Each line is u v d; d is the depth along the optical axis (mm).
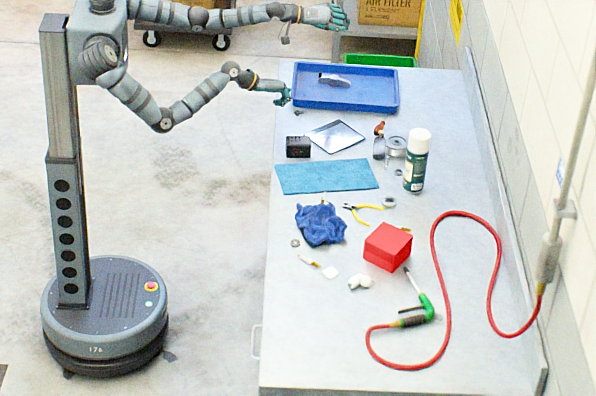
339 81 3656
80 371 3588
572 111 2421
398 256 2864
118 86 2951
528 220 2787
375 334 2674
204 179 4637
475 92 3530
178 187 4574
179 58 5501
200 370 3698
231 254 4230
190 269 4137
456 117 3566
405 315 2740
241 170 4713
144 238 4273
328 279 2835
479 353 2644
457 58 4083
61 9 5857
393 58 5009
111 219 4358
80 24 2972
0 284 3984
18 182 4519
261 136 4951
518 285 2761
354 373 2557
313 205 3047
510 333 2713
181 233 4317
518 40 3023
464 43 3930
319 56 5627
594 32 2280
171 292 4020
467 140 3453
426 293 2817
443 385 2545
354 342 2645
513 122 3033
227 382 3661
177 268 4136
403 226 3051
